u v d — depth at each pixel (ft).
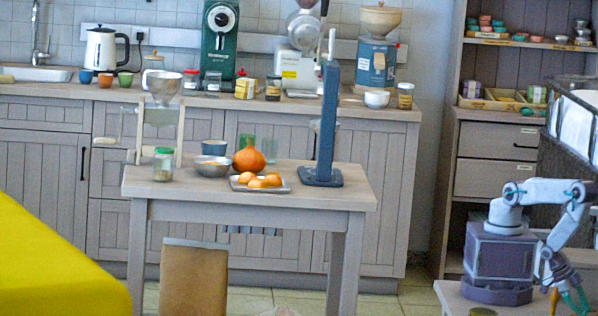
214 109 24.116
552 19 26.042
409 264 26.900
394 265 24.826
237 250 24.643
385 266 24.822
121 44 25.822
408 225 24.697
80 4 25.639
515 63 26.168
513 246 16.598
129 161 19.522
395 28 26.031
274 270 24.736
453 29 25.818
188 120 24.150
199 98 23.984
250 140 19.444
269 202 18.553
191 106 23.994
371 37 25.372
